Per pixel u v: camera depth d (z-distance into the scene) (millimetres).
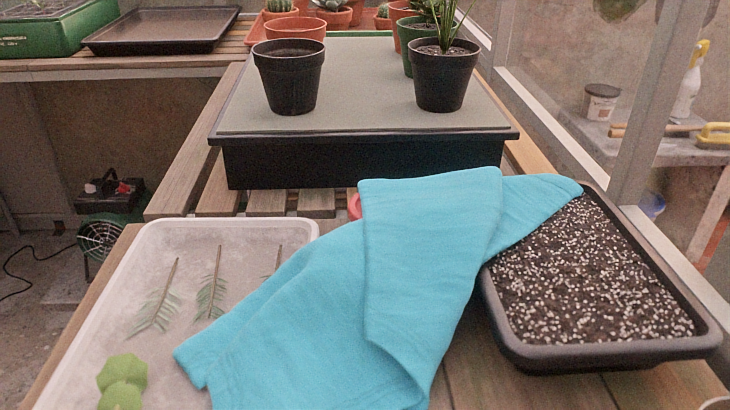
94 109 1684
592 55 1672
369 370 368
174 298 456
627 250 441
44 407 333
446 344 368
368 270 385
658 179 1857
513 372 390
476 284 407
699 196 1639
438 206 439
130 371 365
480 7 1566
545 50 1653
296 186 624
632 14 1600
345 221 567
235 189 622
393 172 620
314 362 363
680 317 370
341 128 574
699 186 1638
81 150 1768
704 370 389
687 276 487
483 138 578
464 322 435
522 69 1685
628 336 354
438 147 604
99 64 1093
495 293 384
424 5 672
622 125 1616
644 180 580
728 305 452
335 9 1156
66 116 1693
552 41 1637
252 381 353
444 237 416
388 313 372
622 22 1613
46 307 1513
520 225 463
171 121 1723
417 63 581
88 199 1467
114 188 1522
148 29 1344
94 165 1803
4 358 1369
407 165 616
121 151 1778
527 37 1626
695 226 1662
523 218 472
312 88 594
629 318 369
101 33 1188
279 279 425
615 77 1719
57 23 1085
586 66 1693
